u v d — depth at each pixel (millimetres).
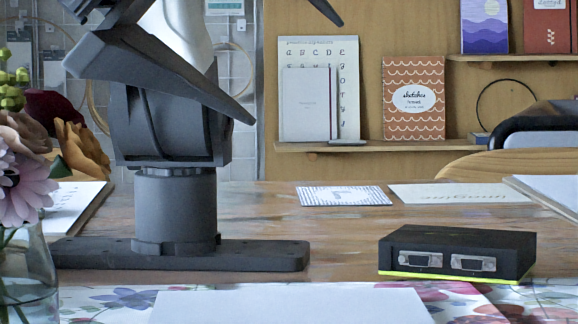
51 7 3335
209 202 891
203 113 846
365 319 706
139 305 768
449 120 3377
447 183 1298
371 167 3381
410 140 3307
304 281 840
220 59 3377
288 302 748
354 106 3323
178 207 877
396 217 1099
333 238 999
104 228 1051
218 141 868
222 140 870
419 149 3198
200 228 886
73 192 1225
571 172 1447
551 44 3325
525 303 768
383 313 720
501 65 3366
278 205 1172
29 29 3339
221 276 857
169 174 879
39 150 632
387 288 785
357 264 895
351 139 3228
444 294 792
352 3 3323
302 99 3300
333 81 3306
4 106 634
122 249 903
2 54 644
